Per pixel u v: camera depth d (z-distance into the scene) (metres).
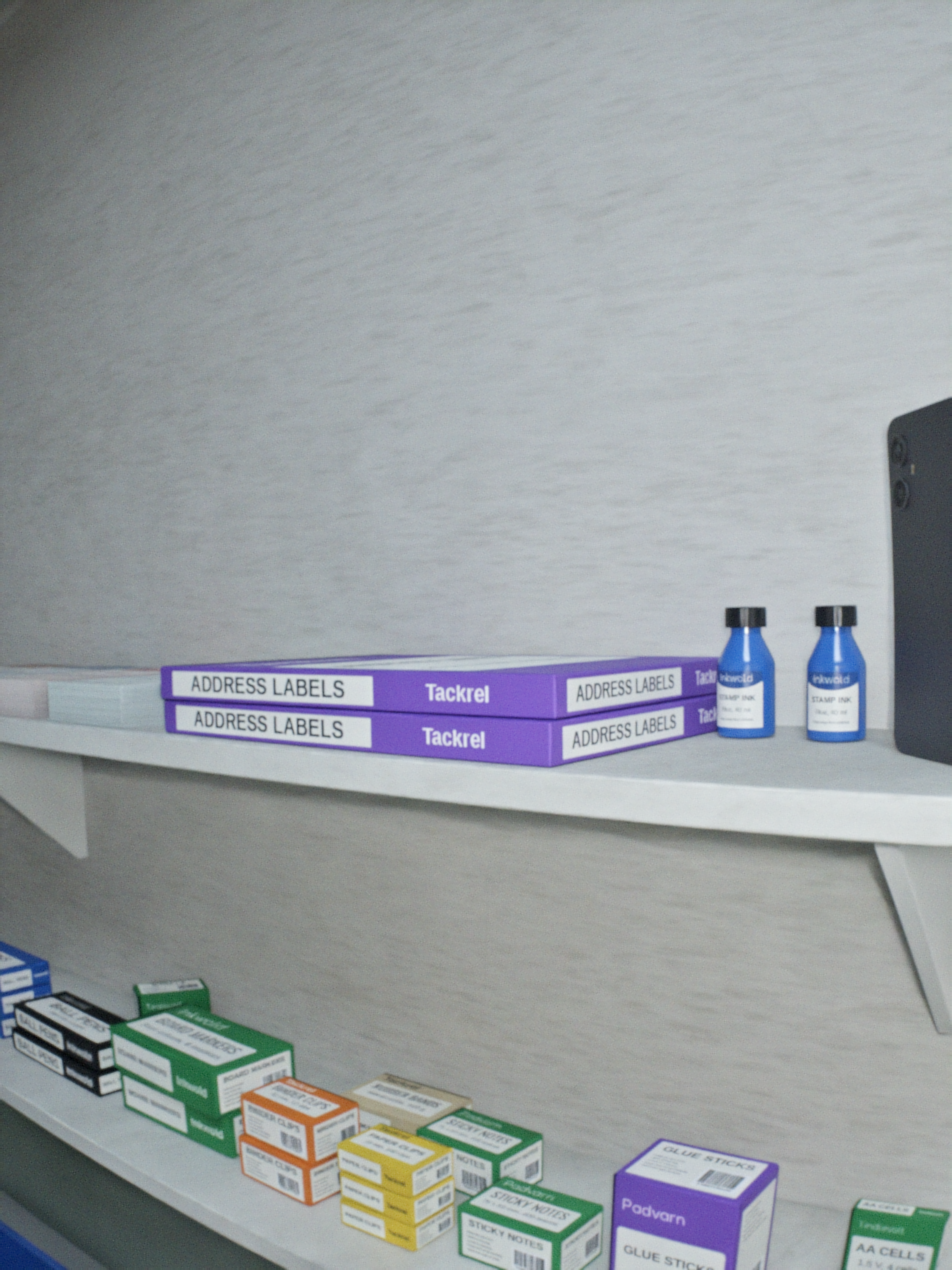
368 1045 0.902
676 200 0.700
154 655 1.066
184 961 1.058
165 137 1.057
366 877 0.895
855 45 0.607
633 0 0.708
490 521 0.807
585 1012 0.766
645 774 0.476
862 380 0.628
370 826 0.890
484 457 0.808
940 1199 0.593
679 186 0.698
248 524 0.973
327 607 0.913
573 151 0.749
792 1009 0.666
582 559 0.759
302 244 0.925
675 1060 0.720
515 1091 0.806
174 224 1.042
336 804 0.914
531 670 0.544
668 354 0.711
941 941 0.525
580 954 0.768
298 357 0.929
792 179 0.646
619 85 0.721
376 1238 0.644
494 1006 0.817
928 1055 0.607
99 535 1.124
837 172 0.626
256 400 0.963
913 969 0.615
